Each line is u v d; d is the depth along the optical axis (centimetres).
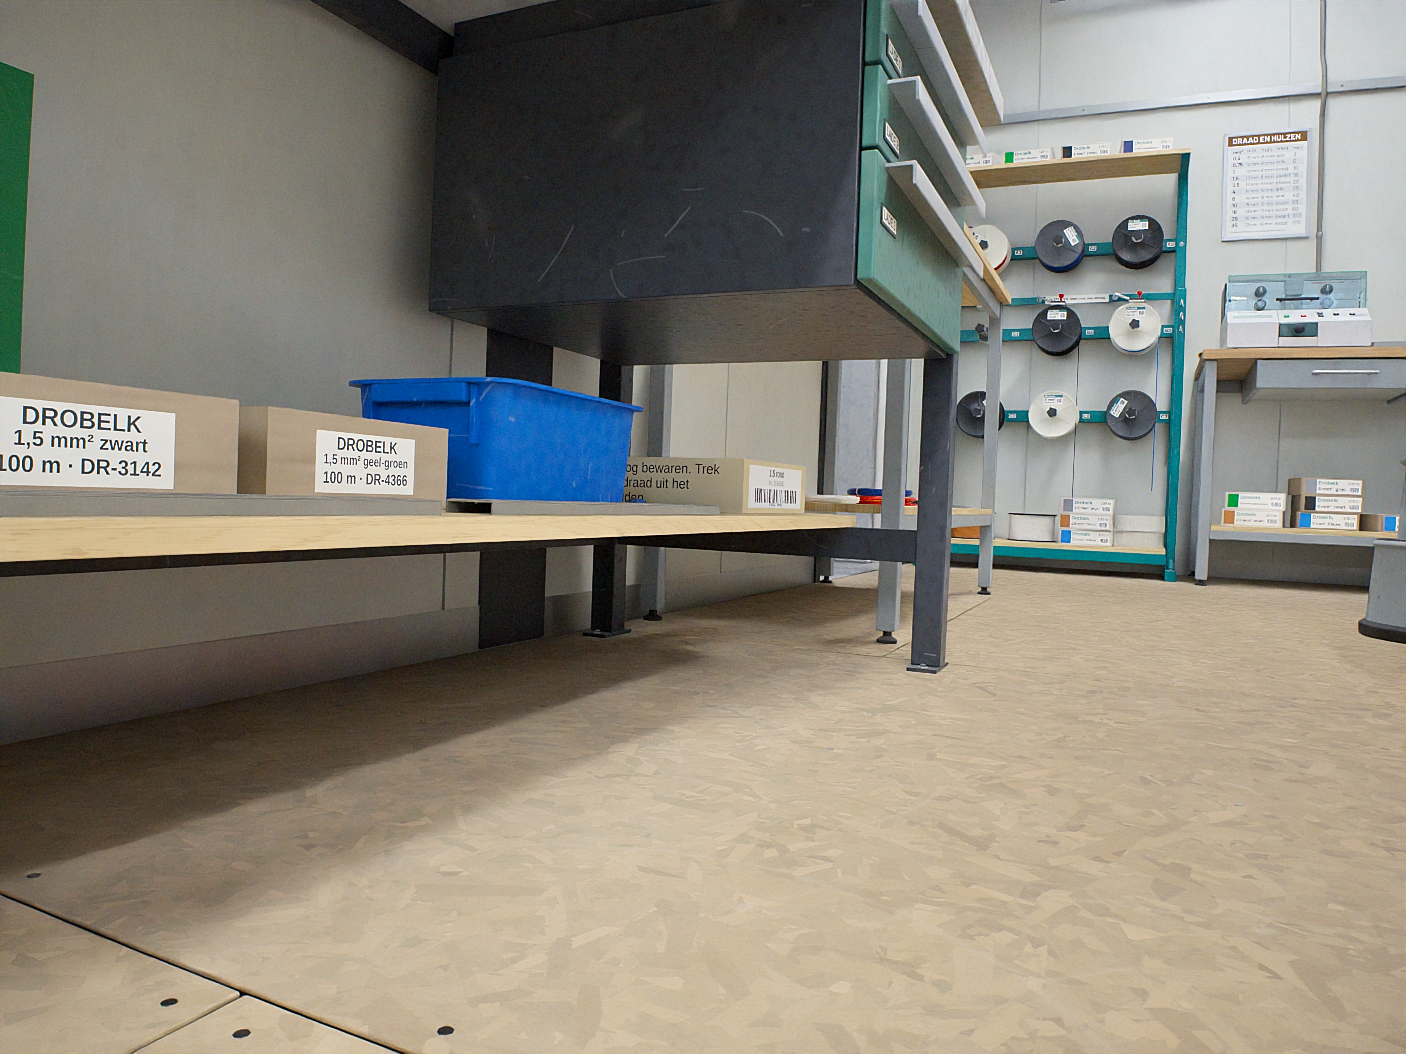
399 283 128.0
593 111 109.9
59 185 86.3
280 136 108.9
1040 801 81.0
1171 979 49.9
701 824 72.6
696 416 214.1
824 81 98.3
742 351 144.3
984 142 134.6
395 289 127.4
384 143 123.9
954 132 131.8
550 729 100.1
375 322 124.4
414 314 131.0
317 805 72.9
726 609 215.3
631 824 72.0
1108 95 409.7
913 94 100.9
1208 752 99.3
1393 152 365.4
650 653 151.2
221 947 49.5
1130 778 88.8
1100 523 373.1
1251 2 385.3
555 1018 44.5
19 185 68.5
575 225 111.0
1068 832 73.2
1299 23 378.1
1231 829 74.6
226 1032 41.7
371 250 123.0
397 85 125.4
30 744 84.6
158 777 77.5
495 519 68.4
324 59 113.9
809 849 68.1
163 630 98.7
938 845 69.7
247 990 45.7
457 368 139.8
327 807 72.6
